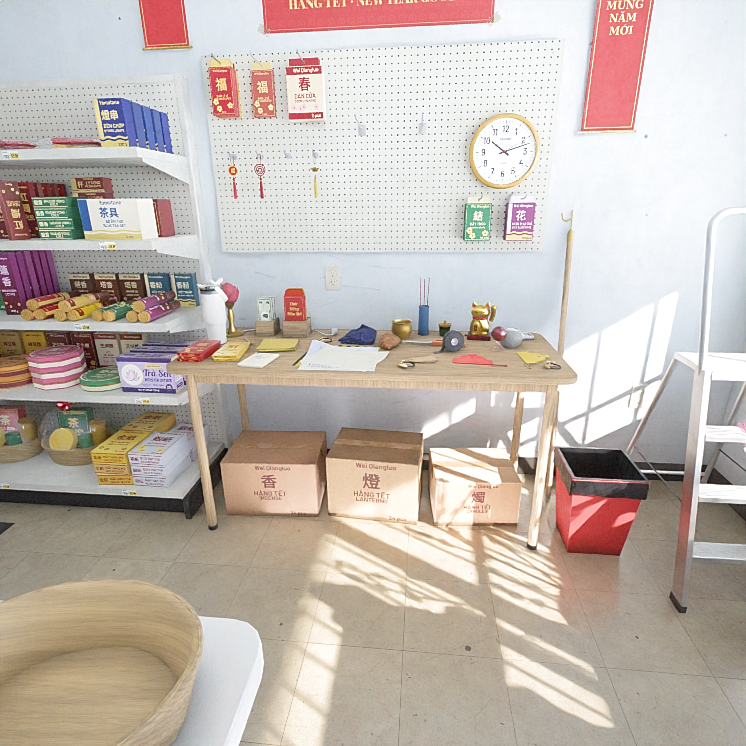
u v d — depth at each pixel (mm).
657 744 1204
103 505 2166
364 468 1990
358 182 2008
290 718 1274
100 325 1897
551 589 1692
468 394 2304
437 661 1429
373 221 2055
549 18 1765
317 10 1829
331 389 2371
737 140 1834
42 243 1805
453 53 1816
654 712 1280
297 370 1680
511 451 2277
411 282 2149
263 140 1991
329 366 1714
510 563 1817
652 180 1911
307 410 2425
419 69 1845
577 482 1721
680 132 1845
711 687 1344
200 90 1971
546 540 1939
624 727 1244
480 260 2085
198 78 1957
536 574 1761
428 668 1408
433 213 2019
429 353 1857
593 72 1796
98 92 1957
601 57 1778
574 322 2134
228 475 2048
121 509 2167
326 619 1579
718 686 1347
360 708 1298
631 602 1633
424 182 1981
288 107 1890
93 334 2254
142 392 2030
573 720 1262
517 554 1863
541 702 1309
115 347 2269
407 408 2363
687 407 2213
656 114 1833
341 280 2179
